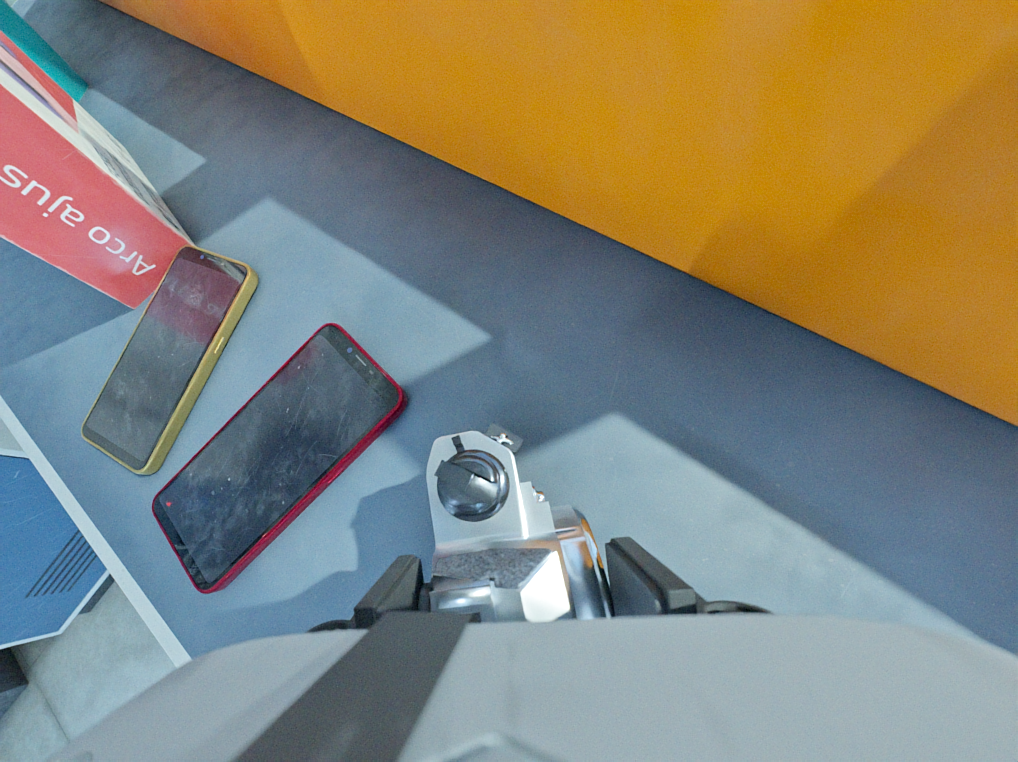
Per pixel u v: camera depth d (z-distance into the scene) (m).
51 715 0.884
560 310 0.192
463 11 0.145
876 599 0.141
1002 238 0.102
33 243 0.209
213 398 0.235
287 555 0.202
